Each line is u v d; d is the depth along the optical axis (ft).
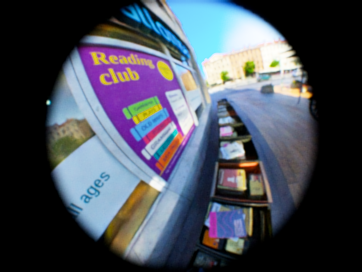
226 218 1.034
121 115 1.792
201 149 5.073
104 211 0.828
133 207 2.220
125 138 1.866
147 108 2.651
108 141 1.342
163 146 3.204
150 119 2.750
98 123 1.151
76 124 4.271
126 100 1.920
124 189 1.513
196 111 10.711
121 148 1.619
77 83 0.607
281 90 8.383
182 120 4.853
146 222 1.555
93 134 6.191
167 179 3.096
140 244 0.855
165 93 3.632
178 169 3.559
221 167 2.836
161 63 3.431
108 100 1.430
